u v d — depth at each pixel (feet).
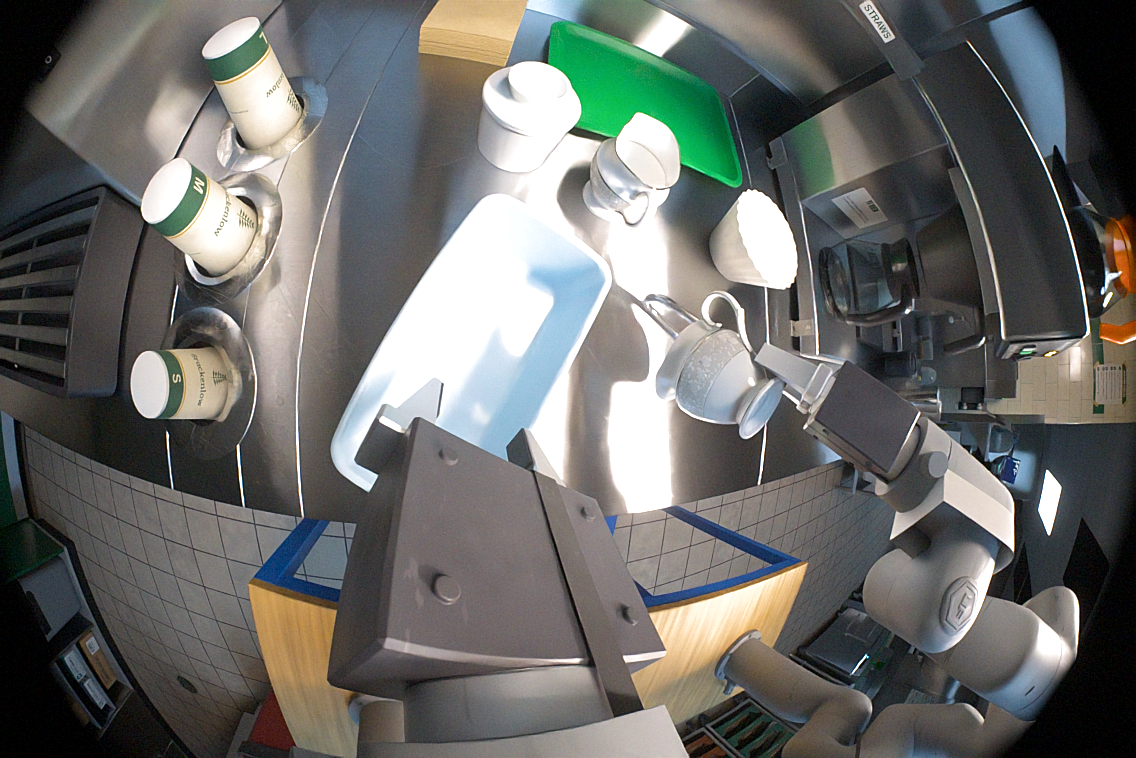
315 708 0.619
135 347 0.552
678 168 0.958
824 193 1.378
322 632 0.710
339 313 0.882
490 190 1.060
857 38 0.771
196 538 2.359
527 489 0.356
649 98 1.344
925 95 0.562
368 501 0.325
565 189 1.159
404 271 0.957
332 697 0.663
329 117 0.844
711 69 1.431
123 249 0.450
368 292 0.916
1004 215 0.387
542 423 1.093
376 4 0.860
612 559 0.336
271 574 0.748
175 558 2.109
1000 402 2.391
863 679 4.550
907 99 0.674
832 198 1.394
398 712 0.678
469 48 0.966
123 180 0.337
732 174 1.470
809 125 1.347
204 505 2.501
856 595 8.472
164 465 0.590
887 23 0.330
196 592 2.166
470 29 0.881
